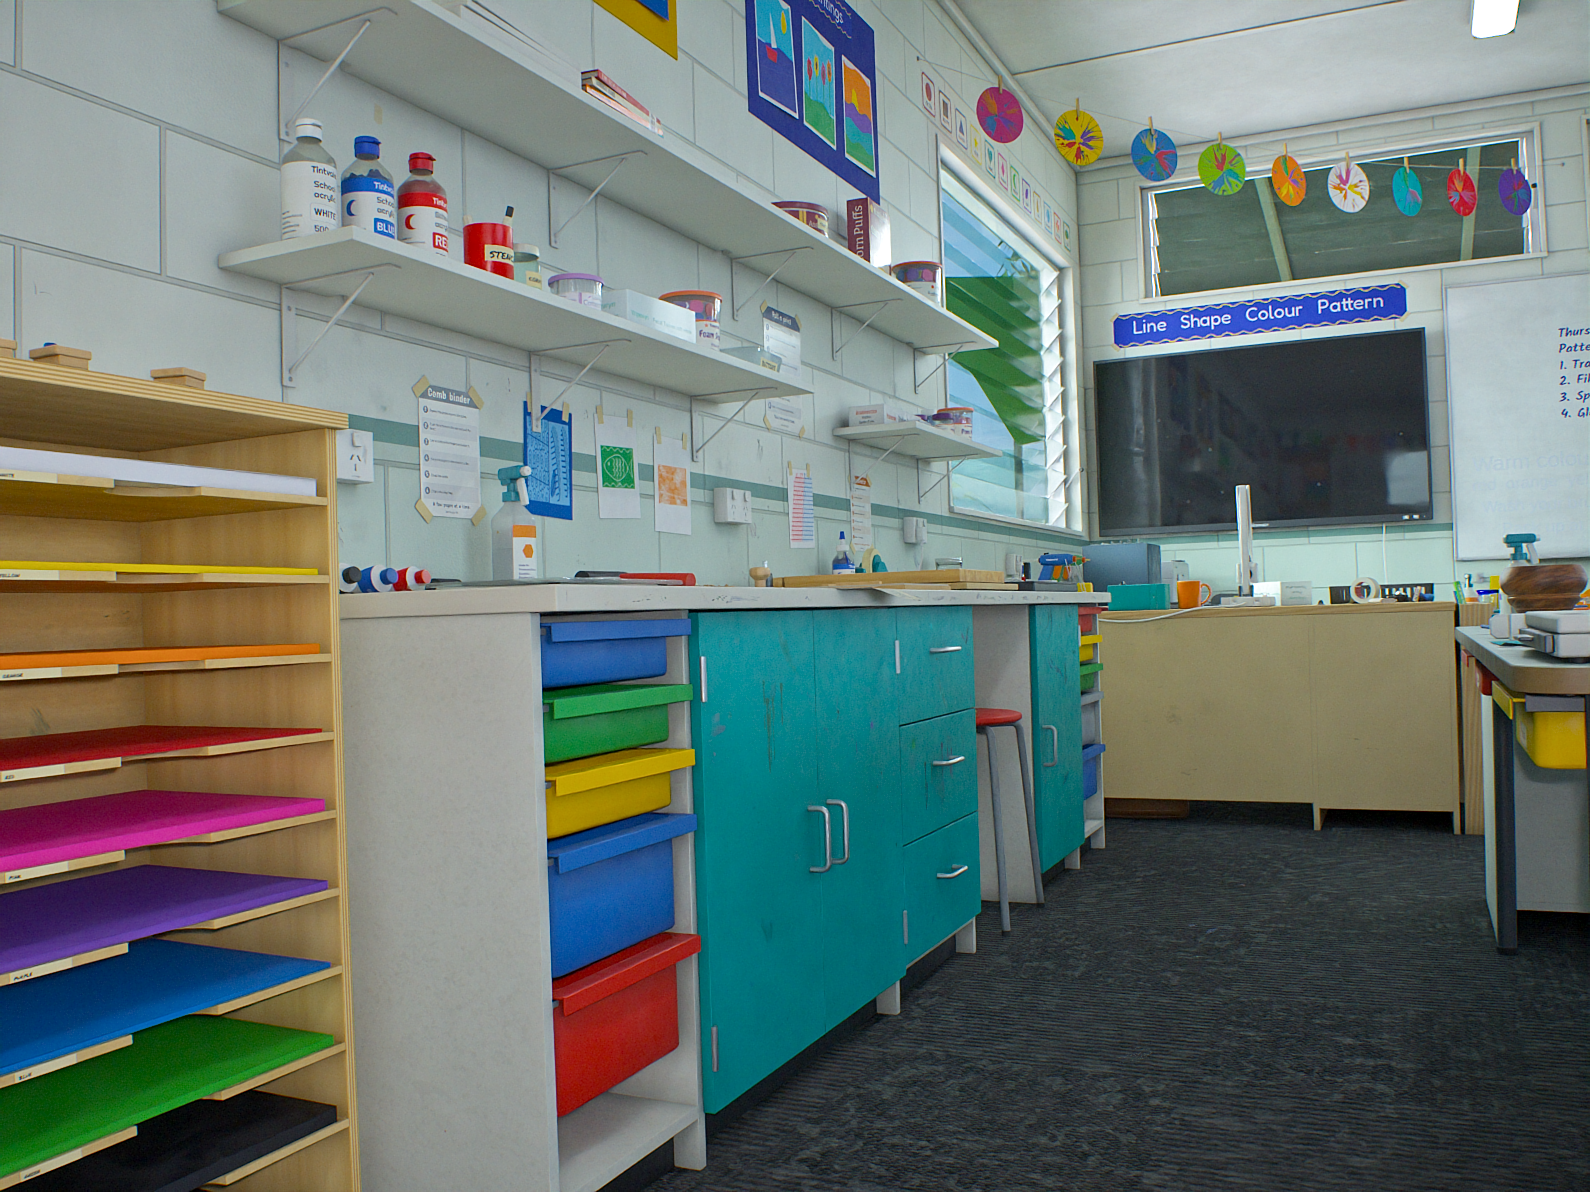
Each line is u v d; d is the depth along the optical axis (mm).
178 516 1529
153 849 1587
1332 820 4401
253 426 1430
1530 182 5554
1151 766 4456
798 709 2045
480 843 1498
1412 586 4514
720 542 2965
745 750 1881
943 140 4485
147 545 1588
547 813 1506
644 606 1608
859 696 2269
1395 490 5679
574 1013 1531
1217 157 4746
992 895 3373
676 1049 1777
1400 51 5065
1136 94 5476
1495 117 5557
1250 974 2609
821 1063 2180
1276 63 5173
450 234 2154
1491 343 5565
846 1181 1714
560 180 2442
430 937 1531
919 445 3828
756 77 3200
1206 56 5098
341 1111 1457
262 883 1436
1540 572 2487
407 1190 1550
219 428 1435
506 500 2155
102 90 1566
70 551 1508
